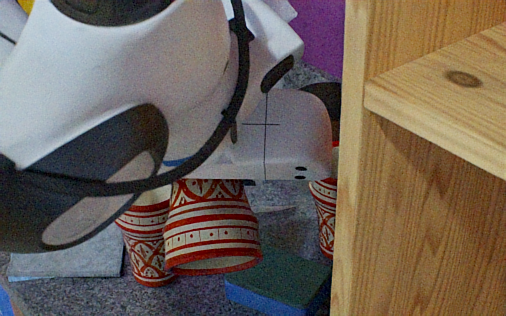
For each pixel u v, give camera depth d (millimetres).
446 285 638
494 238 663
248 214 621
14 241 378
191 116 437
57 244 402
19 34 395
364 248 529
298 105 539
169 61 369
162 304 807
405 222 551
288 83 1143
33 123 355
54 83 351
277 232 907
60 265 846
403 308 604
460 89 443
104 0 340
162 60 365
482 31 514
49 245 397
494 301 724
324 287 794
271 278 791
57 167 362
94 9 338
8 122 357
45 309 799
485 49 489
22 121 355
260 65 488
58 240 398
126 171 389
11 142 356
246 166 534
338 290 549
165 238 626
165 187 824
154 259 801
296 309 766
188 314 794
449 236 605
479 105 427
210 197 614
